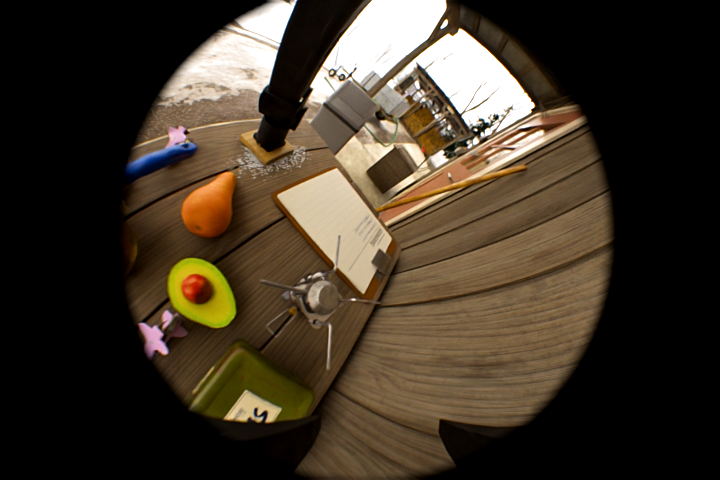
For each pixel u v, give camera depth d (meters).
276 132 0.231
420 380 0.155
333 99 0.889
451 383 0.127
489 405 0.079
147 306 0.072
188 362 0.085
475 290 0.216
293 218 0.271
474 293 0.218
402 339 0.239
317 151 0.389
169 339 0.079
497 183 0.457
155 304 0.081
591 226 0.103
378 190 2.204
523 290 0.155
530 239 0.203
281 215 0.259
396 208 1.377
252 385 0.096
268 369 0.116
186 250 0.132
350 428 0.124
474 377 0.116
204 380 0.078
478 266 0.260
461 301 0.226
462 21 0.757
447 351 0.170
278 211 0.257
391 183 2.063
